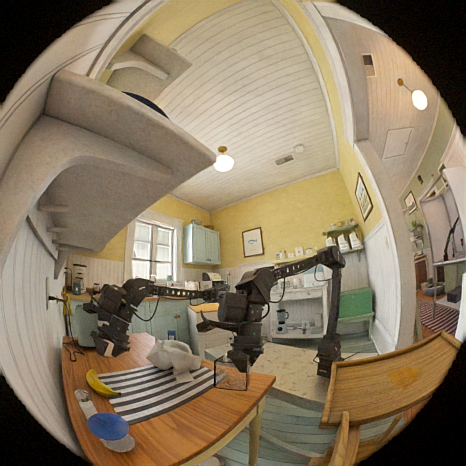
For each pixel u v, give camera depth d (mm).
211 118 1501
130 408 180
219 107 1359
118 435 61
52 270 431
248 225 3258
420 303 1145
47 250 311
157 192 289
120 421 95
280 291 2100
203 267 3423
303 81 943
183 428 156
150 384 311
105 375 284
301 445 260
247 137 1812
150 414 180
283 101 1243
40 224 180
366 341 1234
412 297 564
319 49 439
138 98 152
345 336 1652
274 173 2575
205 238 3230
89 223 379
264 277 380
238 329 364
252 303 377
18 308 75
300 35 417
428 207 881
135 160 177
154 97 326
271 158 2207
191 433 144
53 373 135
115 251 1989
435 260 743
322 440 233
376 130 1223
